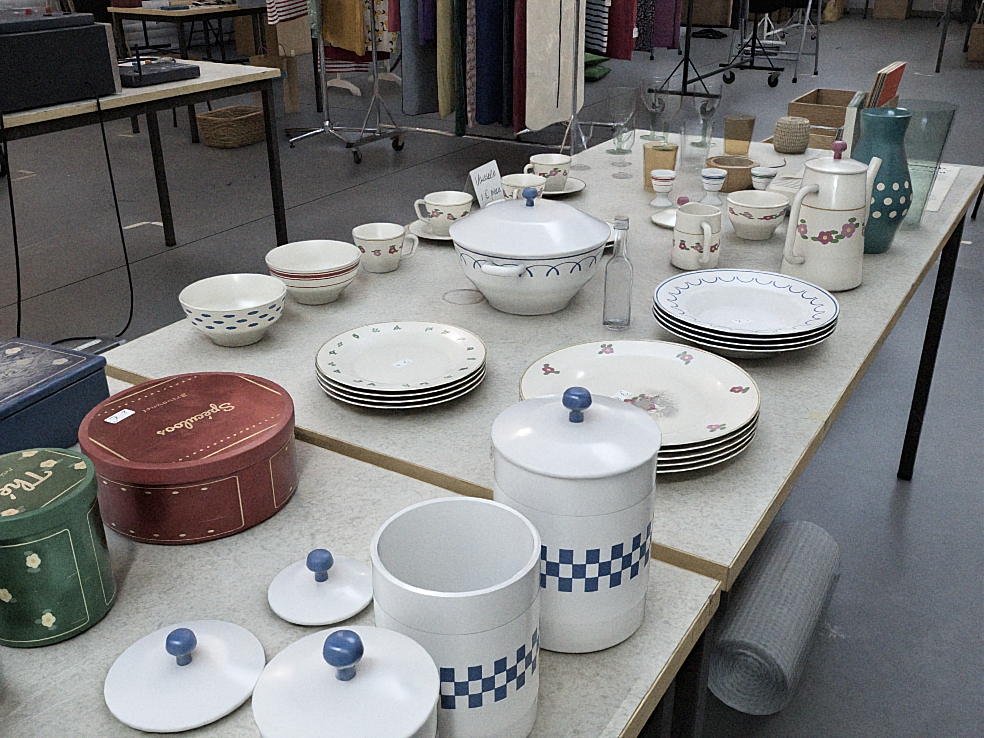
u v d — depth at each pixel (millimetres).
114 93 2930
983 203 4492
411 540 636
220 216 4368
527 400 722
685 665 882
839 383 1097
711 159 1891
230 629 707
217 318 1148
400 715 477
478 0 4428
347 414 1036
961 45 9810
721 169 1772
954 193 1835
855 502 2221
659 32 5679
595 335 1226
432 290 1377
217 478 804
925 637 1806
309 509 870
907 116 1427
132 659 677
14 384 934
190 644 657
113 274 3667
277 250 1353
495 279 1237
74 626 712
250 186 4850
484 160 5335
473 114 4733
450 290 1376
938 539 2088
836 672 1724
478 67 4549
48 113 2679
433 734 499
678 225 1432
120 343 2835
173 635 658
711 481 910
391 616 571
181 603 752
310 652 514
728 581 796
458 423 1016
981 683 1698
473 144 5708
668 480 912
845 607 1886
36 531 667
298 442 981
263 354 1179
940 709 1643
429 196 1598
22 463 723
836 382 1100
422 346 1129
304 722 471
